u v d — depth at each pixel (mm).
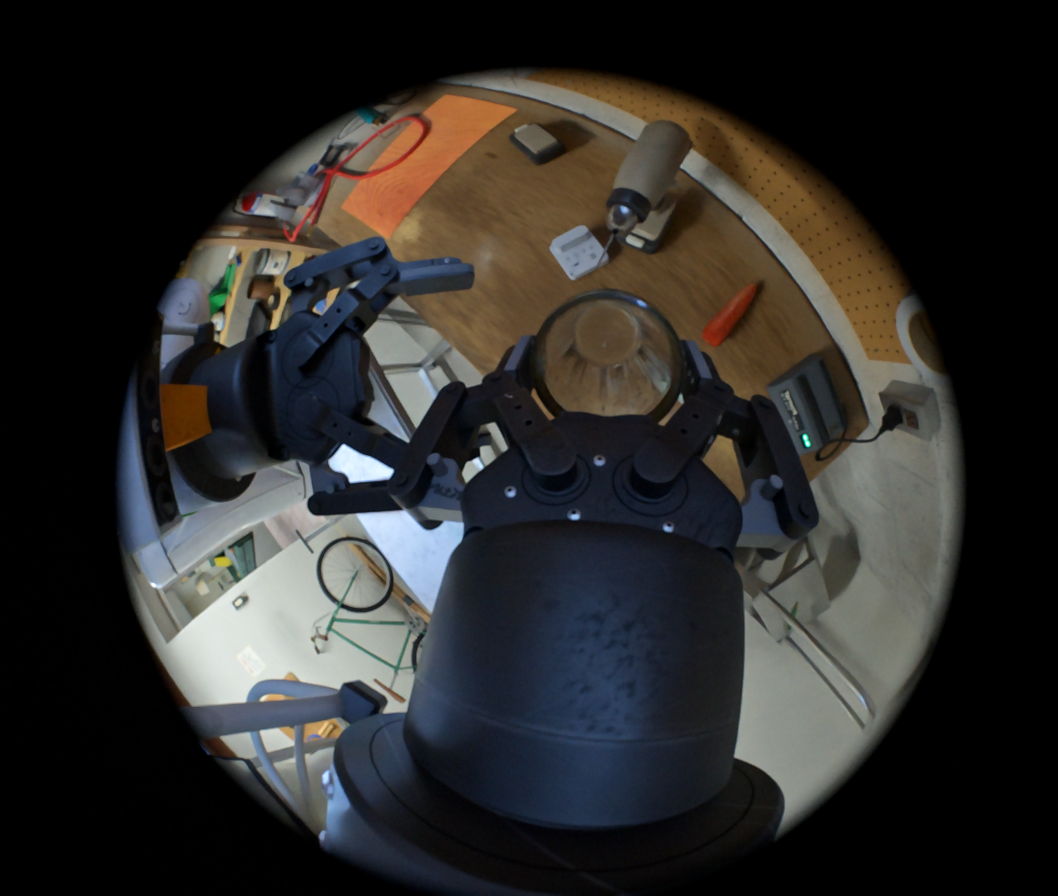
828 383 323
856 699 356
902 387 189
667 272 382
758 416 84
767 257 306
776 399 392
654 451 72
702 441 76
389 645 2051
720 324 363
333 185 382
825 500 867
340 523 2290
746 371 412
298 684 60
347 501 127
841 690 432
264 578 1542
